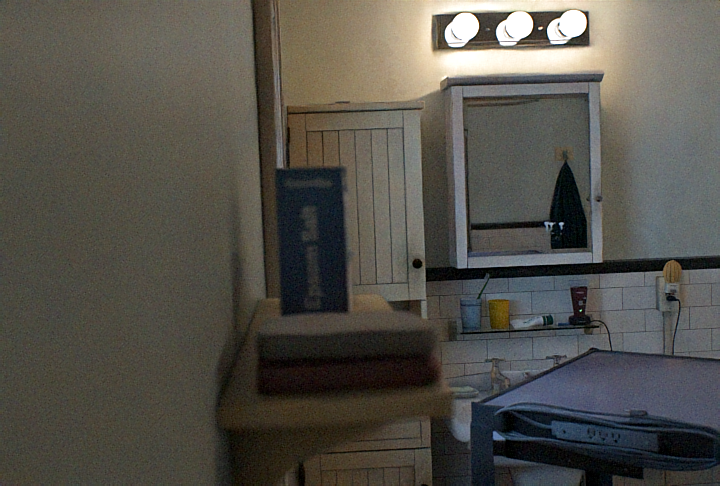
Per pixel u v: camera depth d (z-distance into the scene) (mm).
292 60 2837
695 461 1536
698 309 2955
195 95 586
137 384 350
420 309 2591
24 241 216
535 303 2926
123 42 350
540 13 2843
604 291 2934
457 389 2841
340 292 842
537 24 2837
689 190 2934
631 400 1803
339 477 2606
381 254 2561
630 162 2917
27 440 212
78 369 262
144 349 368
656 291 2935
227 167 814
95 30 302
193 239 545
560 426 1680
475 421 1809
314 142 2527
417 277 2566
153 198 406
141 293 367
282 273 842
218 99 751
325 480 2605
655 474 1651
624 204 2927
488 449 1794
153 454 378
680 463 1561
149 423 372
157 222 414
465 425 2531
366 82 2854
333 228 837
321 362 664
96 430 280
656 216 2935
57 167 248
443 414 638
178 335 465
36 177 228
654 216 2935
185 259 505
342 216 836
